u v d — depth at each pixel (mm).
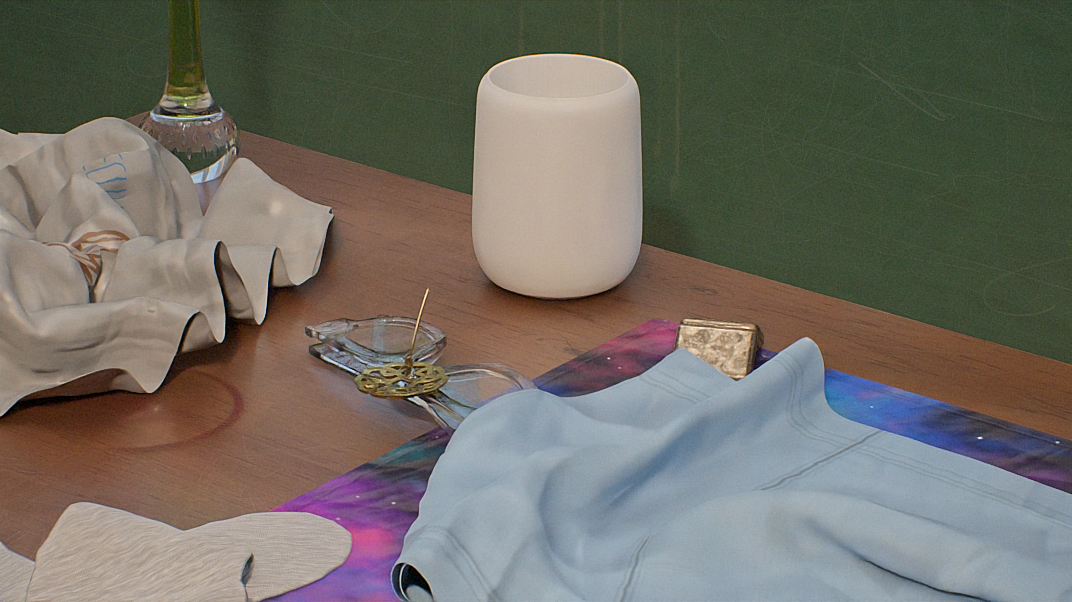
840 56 1749
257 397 1369
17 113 2199
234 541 1229
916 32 1713
